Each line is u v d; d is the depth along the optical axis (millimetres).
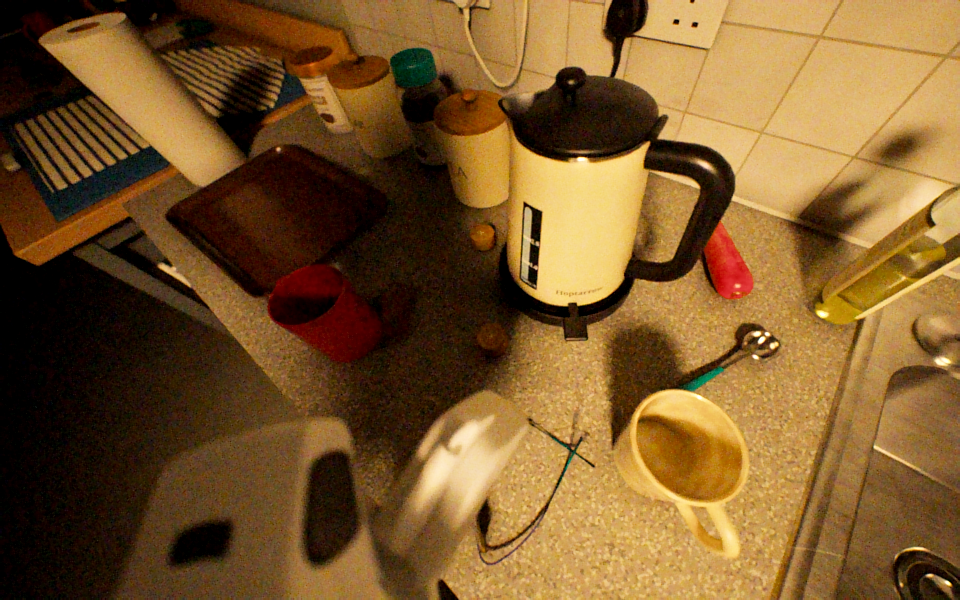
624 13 387
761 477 300
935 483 423
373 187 579
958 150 322
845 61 327
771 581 262
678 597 262
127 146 735
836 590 255
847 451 304
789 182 431
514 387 364
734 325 383
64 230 610
